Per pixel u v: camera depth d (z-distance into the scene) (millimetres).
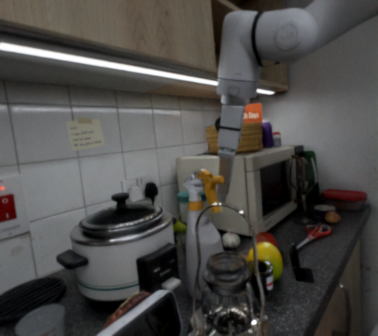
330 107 1055
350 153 1031
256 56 396
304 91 1114
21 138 628
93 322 474
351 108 1006
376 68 935
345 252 649
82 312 506
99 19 441
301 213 974
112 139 817
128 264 471
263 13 375
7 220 598
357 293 1008
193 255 507
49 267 678
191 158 884
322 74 1057
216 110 1247
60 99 696
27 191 638
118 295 473
